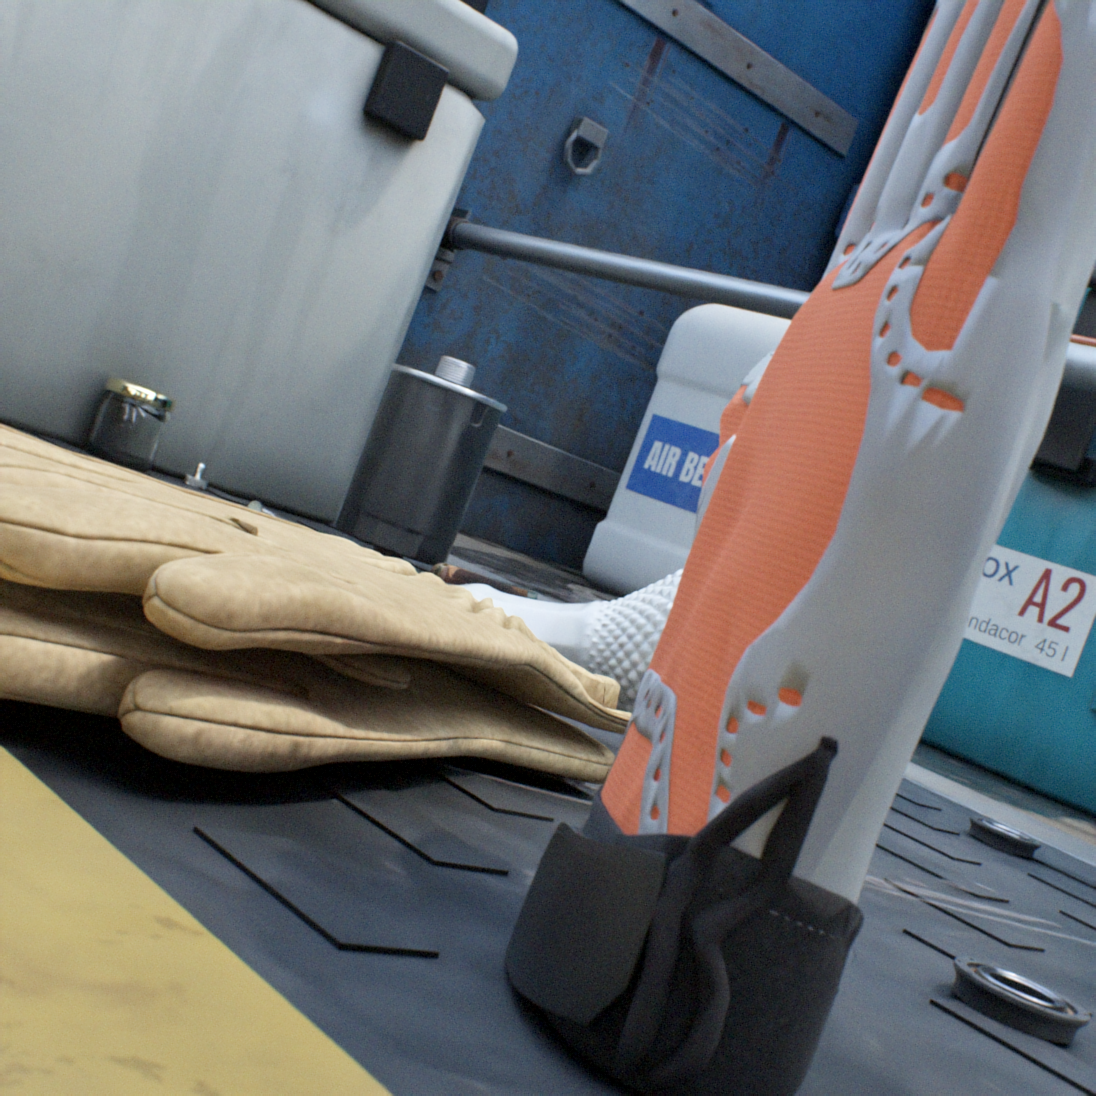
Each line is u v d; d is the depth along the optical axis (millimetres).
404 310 1217
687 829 260
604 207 1932
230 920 267
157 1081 183
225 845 303
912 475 244
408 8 1152
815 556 253
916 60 316
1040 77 243
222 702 324
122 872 249
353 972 264
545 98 1837
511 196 1843
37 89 1003
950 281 246
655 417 1785
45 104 1009
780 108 2064
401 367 1057
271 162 1116
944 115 285
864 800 254
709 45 1962
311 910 284
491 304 1864
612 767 302
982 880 643
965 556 247
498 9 1767
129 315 1079
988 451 244
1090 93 240
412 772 439
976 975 406
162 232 1079
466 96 1213
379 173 1172
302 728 345
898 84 2200
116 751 346
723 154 2029
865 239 294
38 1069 175
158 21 1040
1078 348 1184
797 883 253
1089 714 1195
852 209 316
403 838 358
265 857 305
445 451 1048
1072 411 1233
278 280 1142
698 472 1730
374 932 285
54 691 320
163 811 314
